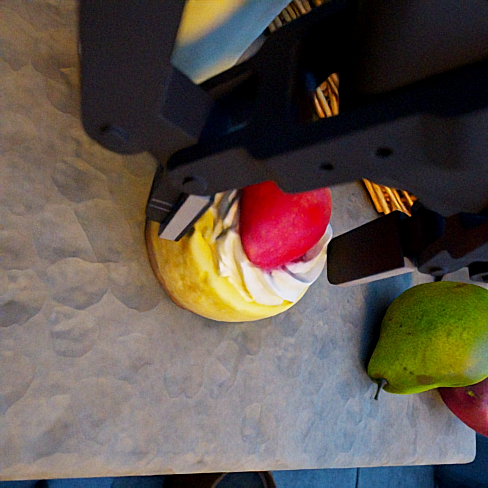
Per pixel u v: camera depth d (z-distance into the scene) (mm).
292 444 176
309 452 183
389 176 65
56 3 134
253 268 112
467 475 1578
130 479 835
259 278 115
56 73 130
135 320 136
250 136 58
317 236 118
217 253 112
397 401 241
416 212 110
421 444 252
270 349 176
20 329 112
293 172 56
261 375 170
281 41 64
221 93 72
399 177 64
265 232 104
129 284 136
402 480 1528
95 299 128
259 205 104
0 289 110
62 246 123
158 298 143
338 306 215
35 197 120
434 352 187
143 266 141
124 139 58
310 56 65
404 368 197
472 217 84
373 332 234
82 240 128
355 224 239
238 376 162
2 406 107
